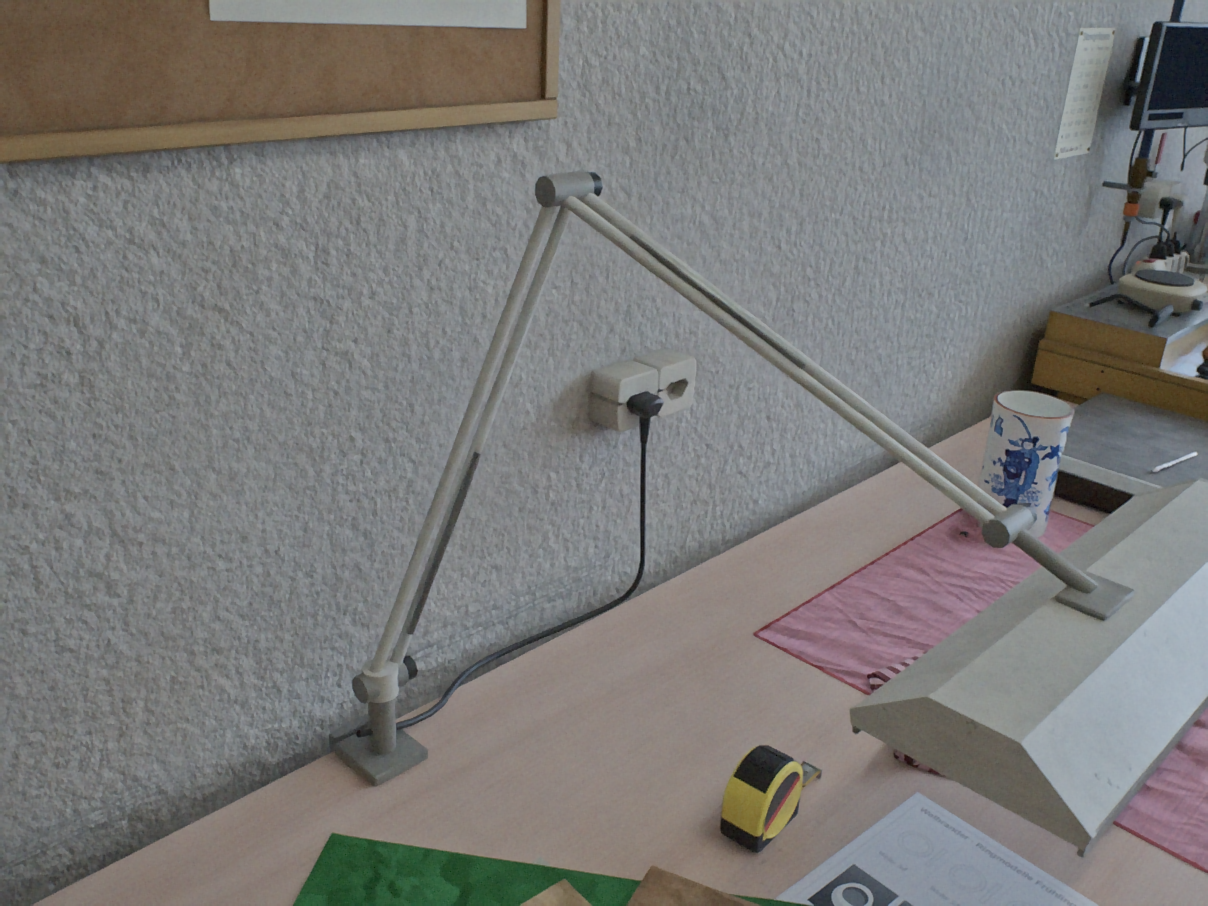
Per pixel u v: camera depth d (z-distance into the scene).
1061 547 1.474
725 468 1.476
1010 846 0.962
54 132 0.737
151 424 0.869
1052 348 2.002
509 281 1.094
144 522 0.891
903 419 1.810
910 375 1.779
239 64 0.818
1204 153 2.473
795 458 1.600
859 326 1.614
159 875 0.887
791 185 1.384
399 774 1.009
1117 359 1.931
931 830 0.974
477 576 1.193
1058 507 1.589
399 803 0.975
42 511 0.828
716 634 1.245
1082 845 0.710
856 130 1.450
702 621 1.269
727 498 1.503
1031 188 1.886
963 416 1.978
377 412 1.026
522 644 1.220
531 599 1.271
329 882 0.887
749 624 1.268
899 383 1.760
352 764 1.010
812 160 1.400
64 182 0.767
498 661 1.263
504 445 1.161
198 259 0.855
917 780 1.035
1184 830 0.989
